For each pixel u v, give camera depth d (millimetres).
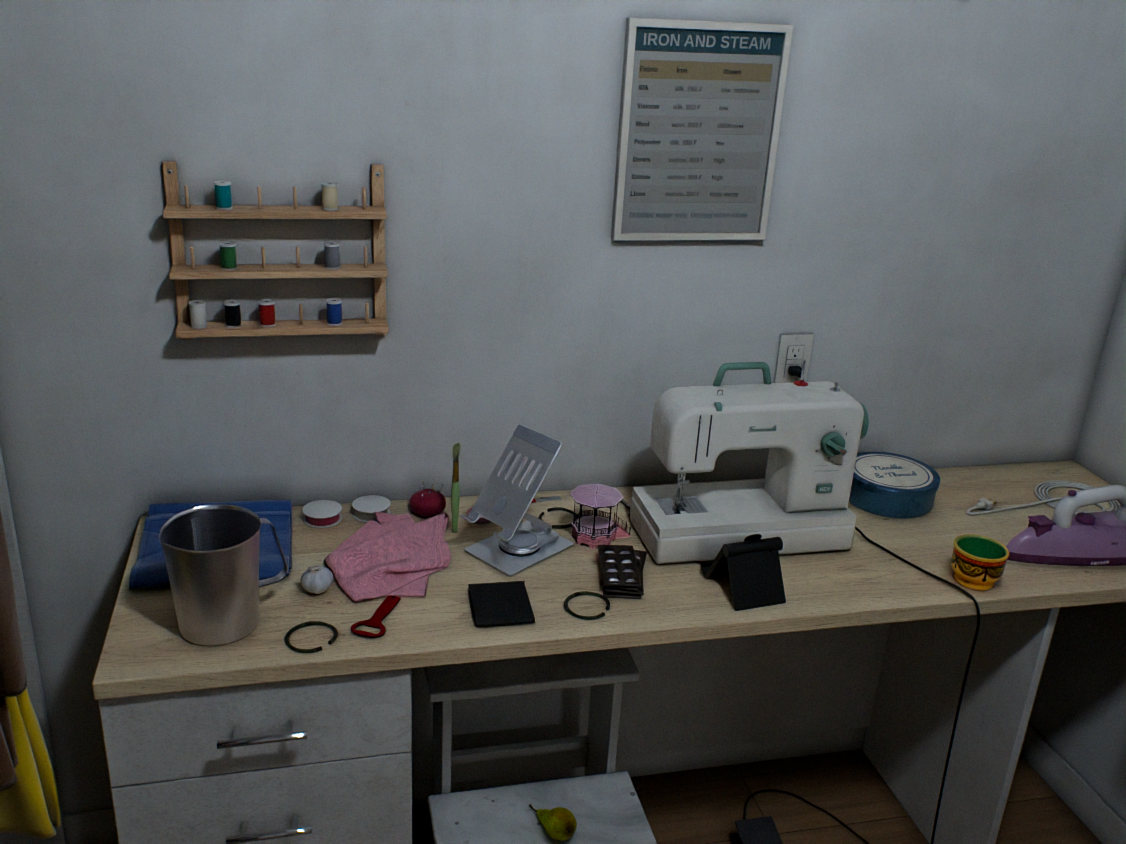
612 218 1900
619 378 2032
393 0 1677
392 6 1680
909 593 1802
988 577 1799
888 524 2032
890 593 1799
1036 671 1934
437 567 1787
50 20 1583
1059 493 2200
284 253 1795
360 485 1998
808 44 1857
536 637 1626
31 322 1747
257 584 1589
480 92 1762
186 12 1619
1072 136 2046
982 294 2142
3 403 1789
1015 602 1812
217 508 1614
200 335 1754
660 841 2262
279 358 1865
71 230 1705
